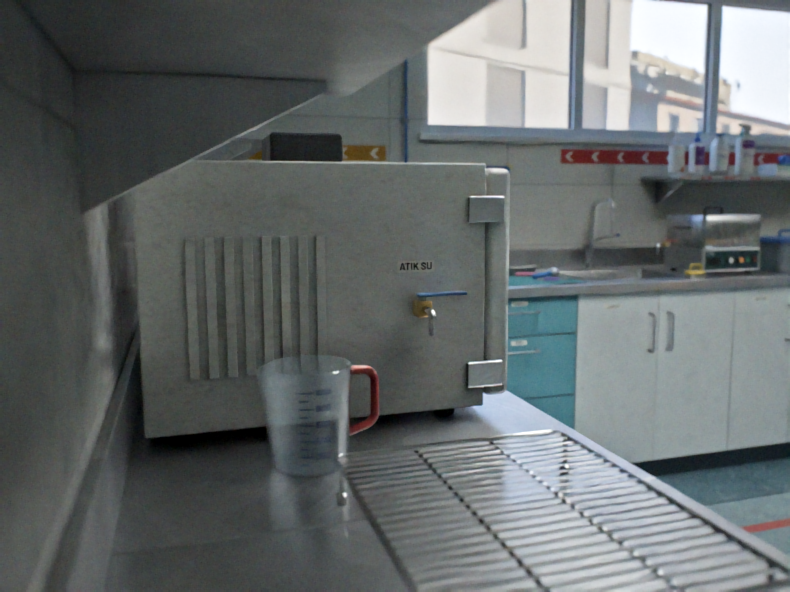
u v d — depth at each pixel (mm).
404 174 1043
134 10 473
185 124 719
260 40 563
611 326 2956
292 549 711
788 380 3275
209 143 728
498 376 1122
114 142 702
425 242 1065
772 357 3232
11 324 404
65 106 630
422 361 1085
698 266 3202
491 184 1092
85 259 718
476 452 838
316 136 1043
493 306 1115
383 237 1044
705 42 3833
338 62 655
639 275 3521
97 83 691
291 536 738
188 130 721
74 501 593
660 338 3036
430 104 3413
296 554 701
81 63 655
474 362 1109
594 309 2922
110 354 915
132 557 696
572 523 765
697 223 3198
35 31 508
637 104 3752
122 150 705
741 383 3195
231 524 766
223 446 1008
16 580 392
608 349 2965
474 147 3366
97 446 723
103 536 651
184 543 724
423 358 1085
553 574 565
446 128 3409
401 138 3254
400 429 1079
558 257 3550
